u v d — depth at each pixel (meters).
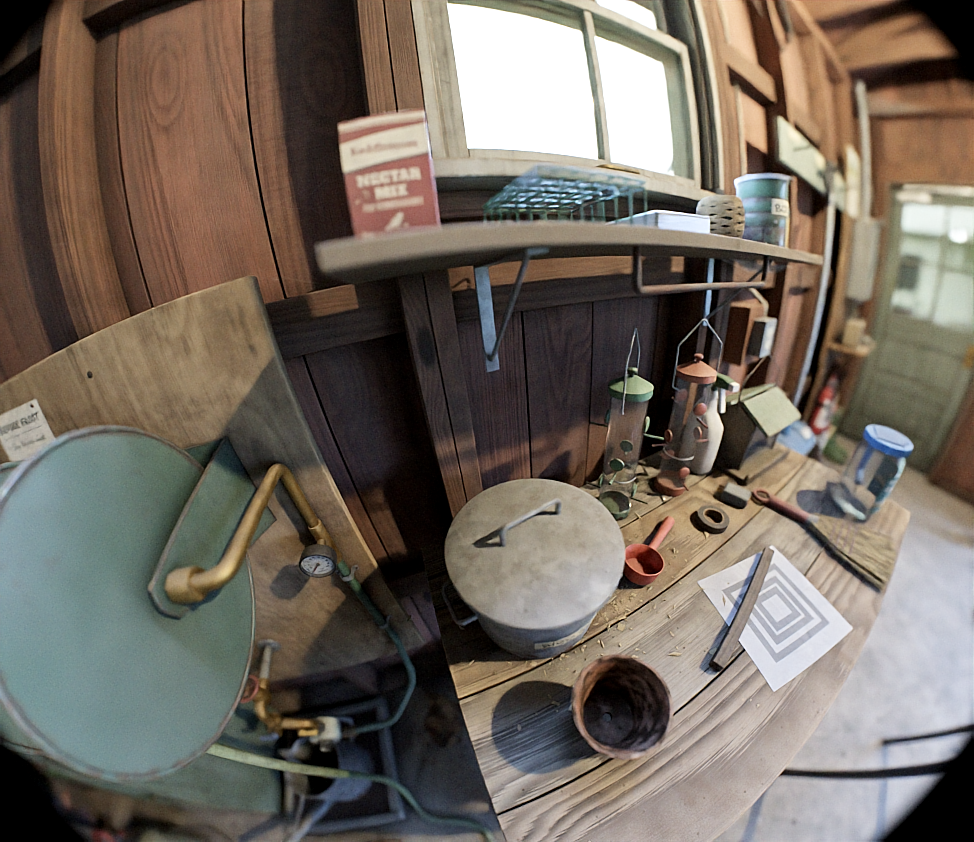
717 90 0.386
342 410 0.493
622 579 0.430
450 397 0.460
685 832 0.108
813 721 0.148
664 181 0.380
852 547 0.308
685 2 0.289
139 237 0.267
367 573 0.516
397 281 0.368
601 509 0.372
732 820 0.099
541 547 0.319
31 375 0.178
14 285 0.168
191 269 0.321
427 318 0.399
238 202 0.314
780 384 1.178
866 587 0.250
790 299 0.940
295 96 0.278
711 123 0.429
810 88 0.536
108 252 0.244
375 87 0.256
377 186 0.229
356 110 0.319
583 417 0.704
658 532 0.476
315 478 0.407
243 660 0.231
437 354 0.427
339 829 0.365
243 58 0.222
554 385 0.634
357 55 0.278
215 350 0.295
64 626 0.071
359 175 0.221
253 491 0.365
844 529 0.343
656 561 0.425
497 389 0.587
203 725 0.134
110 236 0.243
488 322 0.429
